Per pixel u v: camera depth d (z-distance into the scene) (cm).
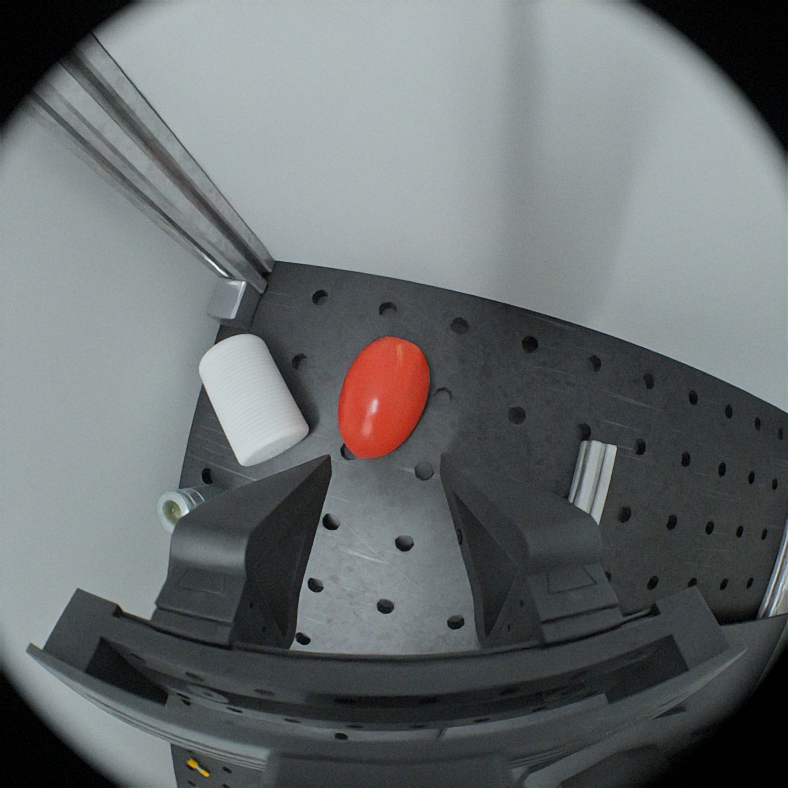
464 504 12.1
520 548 7.0
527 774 15.1
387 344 19.7
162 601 5.6
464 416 22.9
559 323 23.0
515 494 9.1
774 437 19.1
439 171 12.6
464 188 13.3
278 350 24.9
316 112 10.3
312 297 25.3
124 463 18.1
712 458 20.1
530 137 9.3
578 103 7.0
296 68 8.1
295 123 11.1
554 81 6.6
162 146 11.3
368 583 22.1
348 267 24.6
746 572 17.8
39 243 9.0
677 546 19.6
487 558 10.3
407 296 24.4
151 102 9.2
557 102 7.3
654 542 20.0
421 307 24.2
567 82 6.4
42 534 11.5
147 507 20.8
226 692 5.3
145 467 20.2
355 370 19.6
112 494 17.2
